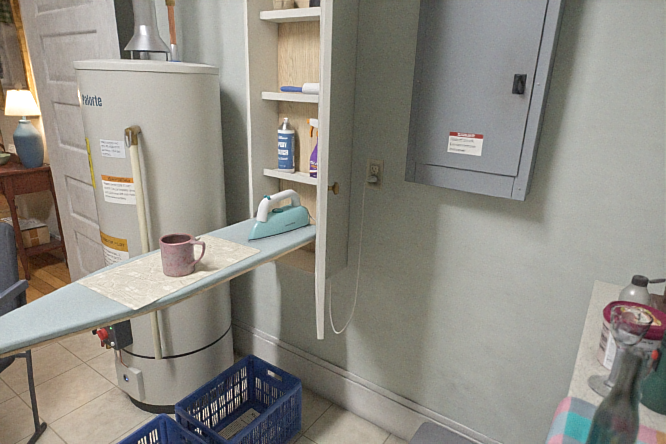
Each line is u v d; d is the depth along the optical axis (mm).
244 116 1861
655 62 1033
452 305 1513
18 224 2892
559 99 1167
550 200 1244
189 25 1914
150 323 1706
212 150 1656
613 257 1189
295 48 1610
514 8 1084
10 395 1949
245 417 1828
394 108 1451
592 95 1122
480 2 1125
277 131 1754
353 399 1890
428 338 1605
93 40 1872
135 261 1274
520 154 1164
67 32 2004
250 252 1366
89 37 1895
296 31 1589
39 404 1902
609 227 1176
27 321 952
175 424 1489
